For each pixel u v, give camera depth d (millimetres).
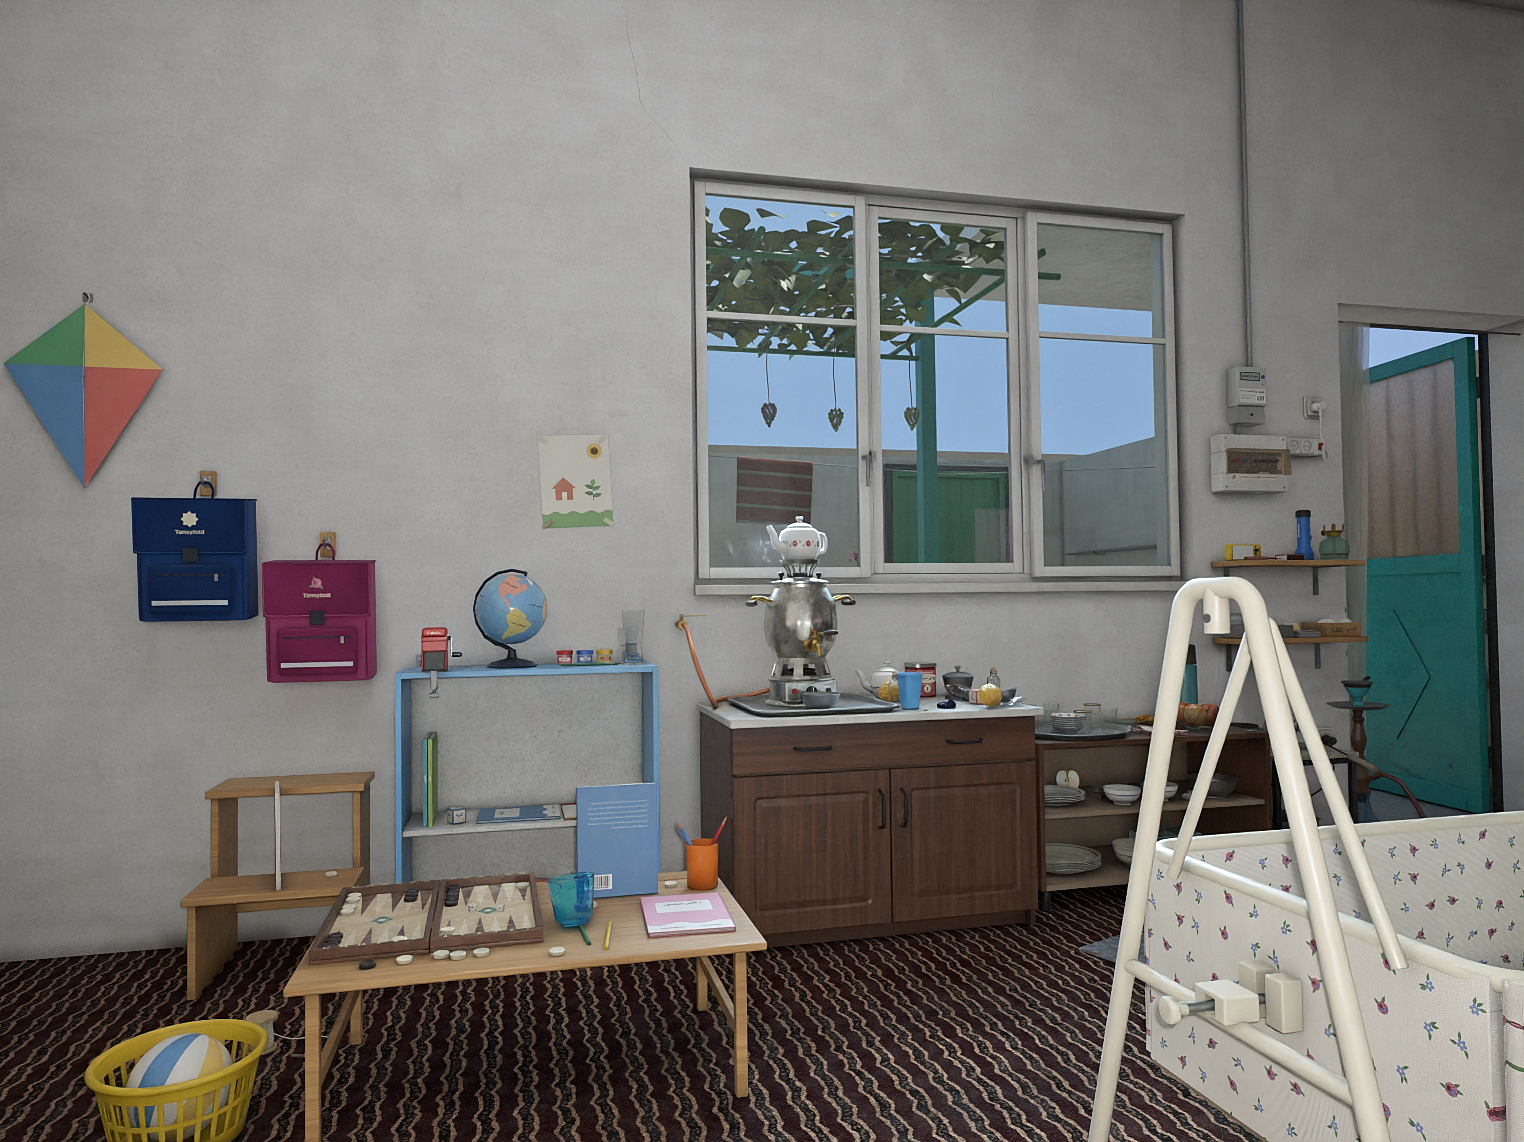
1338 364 3638
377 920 1915
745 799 2558
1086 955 2527
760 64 3141
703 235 3122
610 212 3012
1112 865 3064
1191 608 1018
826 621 2821
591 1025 2141
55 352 2626
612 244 3011
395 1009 2240
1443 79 3795
